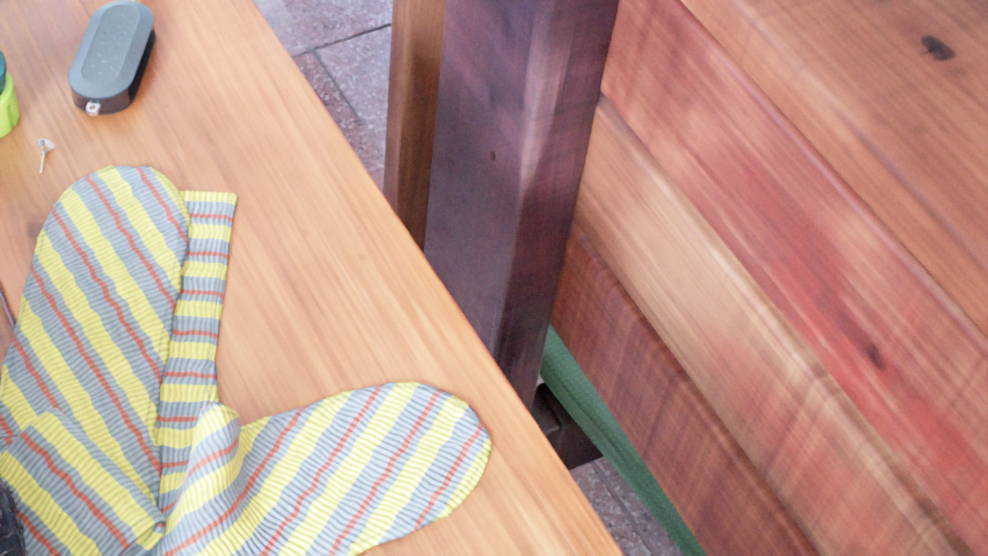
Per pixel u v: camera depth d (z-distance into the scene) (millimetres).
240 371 584
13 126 674
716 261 656
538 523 537
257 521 535
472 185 805
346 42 1814
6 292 613
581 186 763
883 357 560
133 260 612
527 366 890
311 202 639
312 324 597
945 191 431
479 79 746
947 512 554
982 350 504
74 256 615
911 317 535
